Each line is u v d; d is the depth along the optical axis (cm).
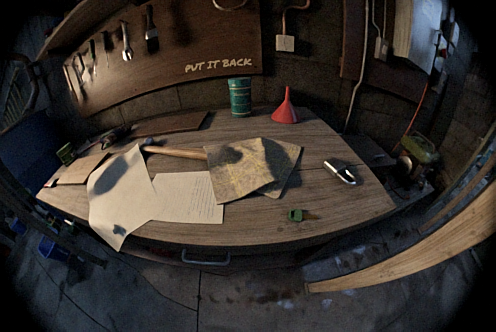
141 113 61.5
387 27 24.9
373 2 18.5
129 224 19.8
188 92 57.7
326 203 22.0
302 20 36.2
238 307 55.7
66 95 40.8
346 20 30.0
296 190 25.0
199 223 21.0
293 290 61.1
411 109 54.6
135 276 63.8
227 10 31.3
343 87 54.9
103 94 48.1
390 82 44.4
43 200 19.8
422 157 43.2
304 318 44.9
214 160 30.4
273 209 22.4
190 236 19.2
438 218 39.4
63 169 37.0
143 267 71.0
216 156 30.7
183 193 25.9
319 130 43.1
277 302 56.4
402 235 64.2
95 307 31.6
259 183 24.6
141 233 18.8
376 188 22.4
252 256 65.3
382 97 54.4
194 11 32.4
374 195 21.2
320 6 30.0
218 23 37.2
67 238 67.4
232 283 68.6
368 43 34.4
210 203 24.0
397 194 58.0
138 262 73.2
